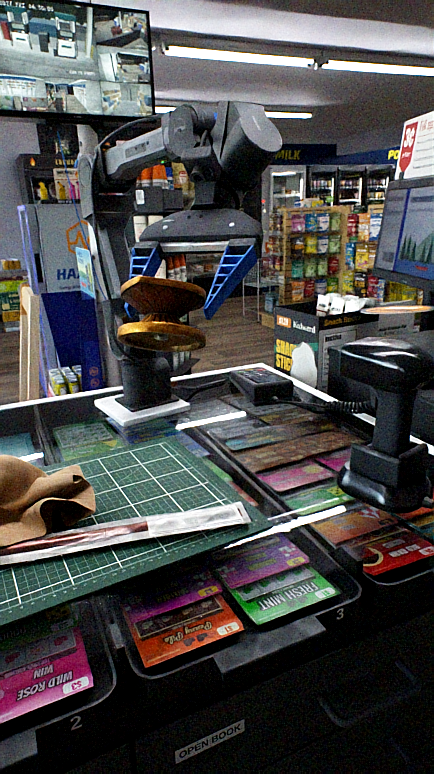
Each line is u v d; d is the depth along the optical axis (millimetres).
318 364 1119
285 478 789
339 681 583
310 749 594
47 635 512
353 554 564
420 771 706
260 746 557
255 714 540
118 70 2326
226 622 526
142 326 487
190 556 557
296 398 1099
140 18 2307
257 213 8240
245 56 3731
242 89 5124
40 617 538
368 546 633
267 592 567
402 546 629
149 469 745
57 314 2844
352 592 561
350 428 945
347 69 4177
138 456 786
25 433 1020
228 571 594
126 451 804
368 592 563
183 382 1164
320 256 5818
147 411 938
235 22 3316
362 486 647
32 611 488
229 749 538
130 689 525
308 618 507
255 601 554
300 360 1170
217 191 618
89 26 2236
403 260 1284
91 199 860
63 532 592
